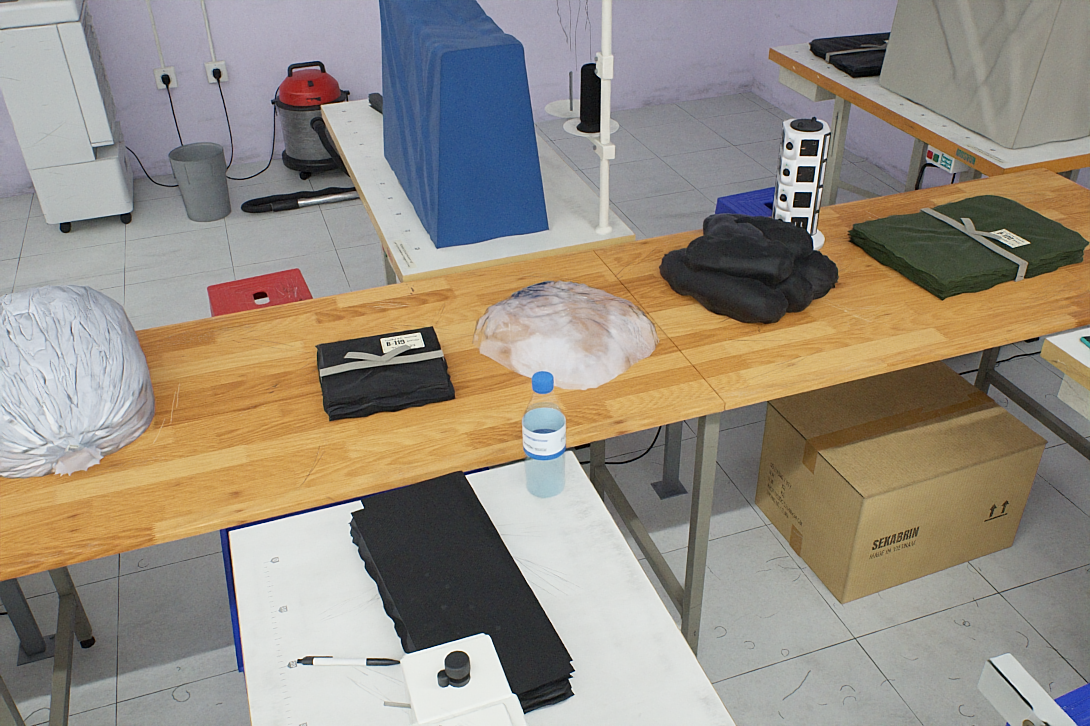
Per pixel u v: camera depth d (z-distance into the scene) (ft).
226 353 6.214
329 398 5.533
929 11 9.450
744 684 7.037
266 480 5.172
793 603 7.661
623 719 3.905
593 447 8.120
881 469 7.266
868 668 7.131
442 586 4.269
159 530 4.870
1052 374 10.183
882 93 10.088
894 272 6.919
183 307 11.710
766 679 7.069
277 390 5.861
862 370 5.914
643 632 4.271
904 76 9.896
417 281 6.951
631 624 4.309
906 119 9.482
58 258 12.847
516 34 15.829
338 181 14.780
